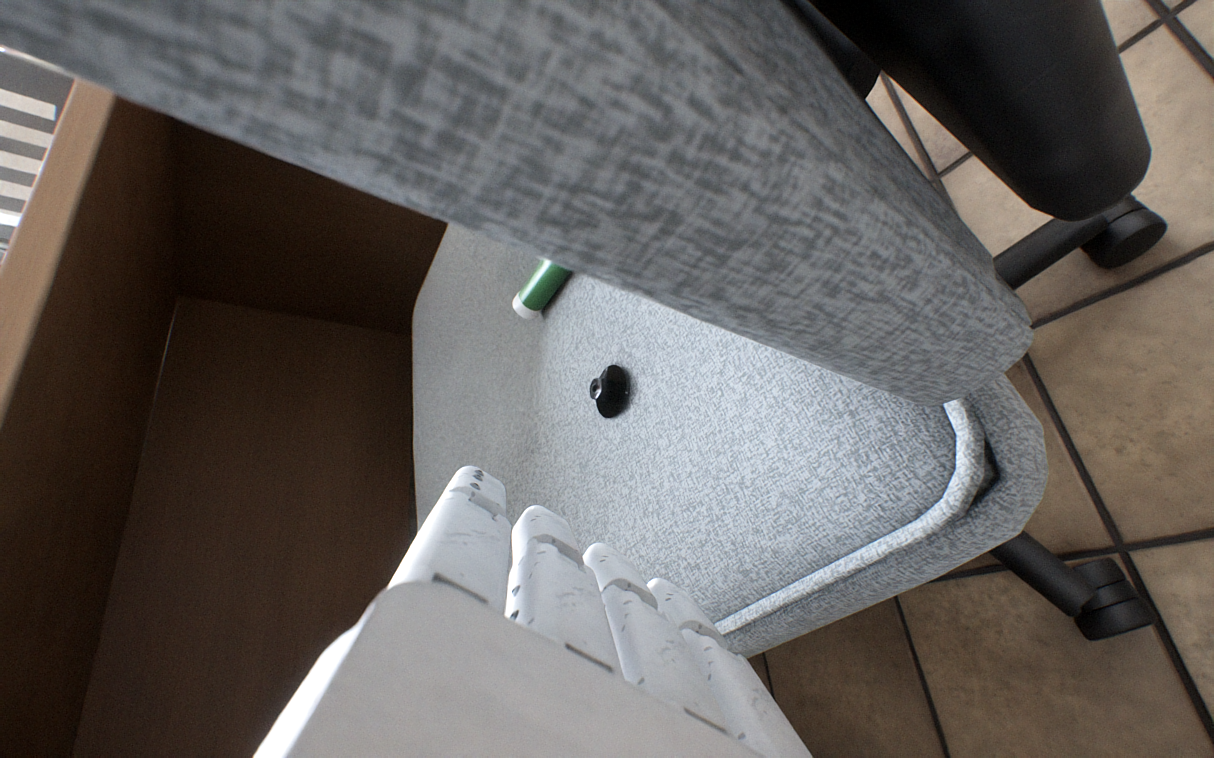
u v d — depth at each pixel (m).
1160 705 0.417
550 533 0.119
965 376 0.098
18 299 0.353
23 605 0.418
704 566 0.195
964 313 0.081
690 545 0.200
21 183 0.464
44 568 0.456
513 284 0.370
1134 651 0.432
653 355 0.231
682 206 0.050
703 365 0.207
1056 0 0.061
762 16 0.057
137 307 0.655
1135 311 0.459
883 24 0.072
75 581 0.571
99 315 0.496
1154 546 0.432
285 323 1.074
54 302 0.378
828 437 0.164
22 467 0.369
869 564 0.155
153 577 0.811
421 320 0.557
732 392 0.194
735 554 0.186
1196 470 0.418
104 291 0.499
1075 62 0.068
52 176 0.393
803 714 0.656
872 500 0.154
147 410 0.859
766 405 0.182
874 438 0.154
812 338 0.075
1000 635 0.506
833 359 0.082
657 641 0.095
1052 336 0.504
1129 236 0.432
